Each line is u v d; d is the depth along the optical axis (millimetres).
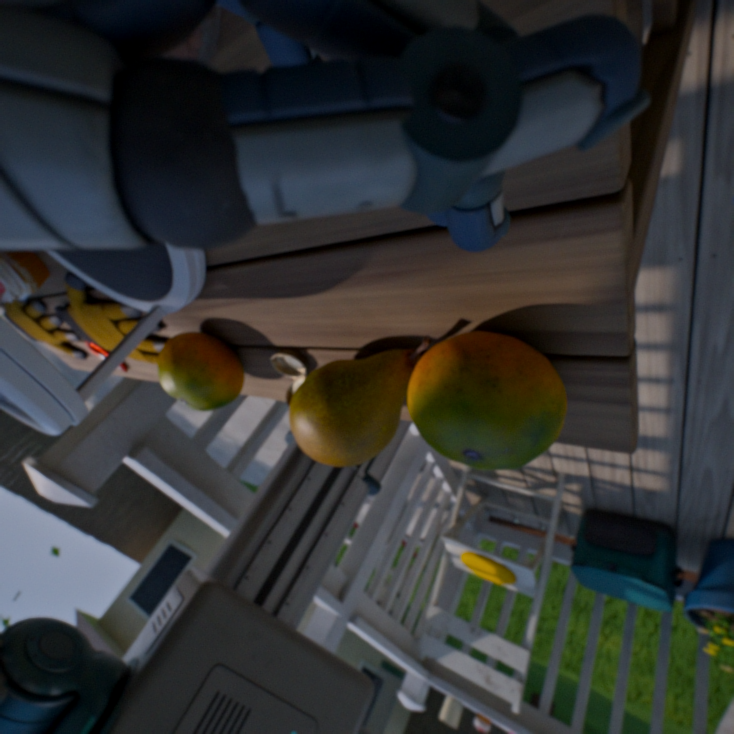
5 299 469
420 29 59
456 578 2214
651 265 983
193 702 419
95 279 388
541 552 1733
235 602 465
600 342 199
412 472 1741
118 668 432
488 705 1815
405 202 64
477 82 50
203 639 439
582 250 170
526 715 1739
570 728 1657
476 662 1721
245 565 655
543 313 202
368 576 1546
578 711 1683
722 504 1471
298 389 281
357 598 1502
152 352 501
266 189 52
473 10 62
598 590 1843
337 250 238
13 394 210
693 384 1167
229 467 1097
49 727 391
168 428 940
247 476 4943
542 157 152
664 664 1671
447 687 1879
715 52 685
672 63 464
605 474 1661
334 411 259
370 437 265
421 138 50
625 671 1706
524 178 160
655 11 533
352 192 55
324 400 261
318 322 300
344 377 265
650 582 1591
